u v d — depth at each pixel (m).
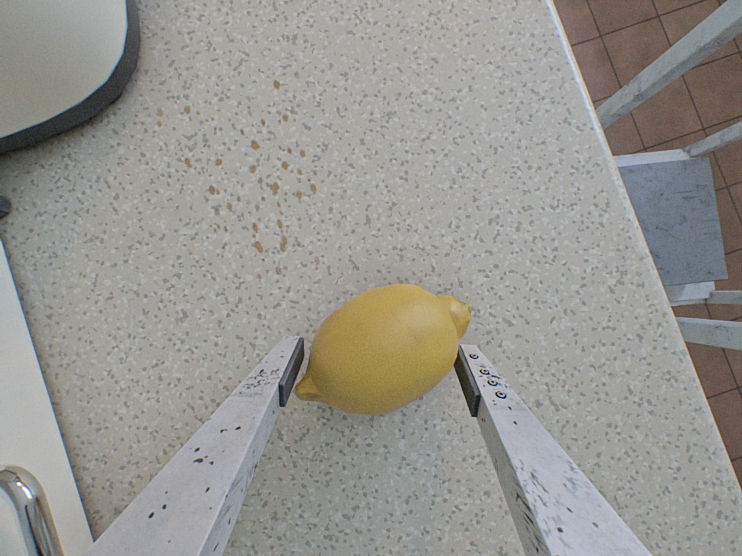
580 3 1.099
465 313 0.133
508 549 0.156
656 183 0.818
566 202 0.163
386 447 0.159
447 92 0.167
